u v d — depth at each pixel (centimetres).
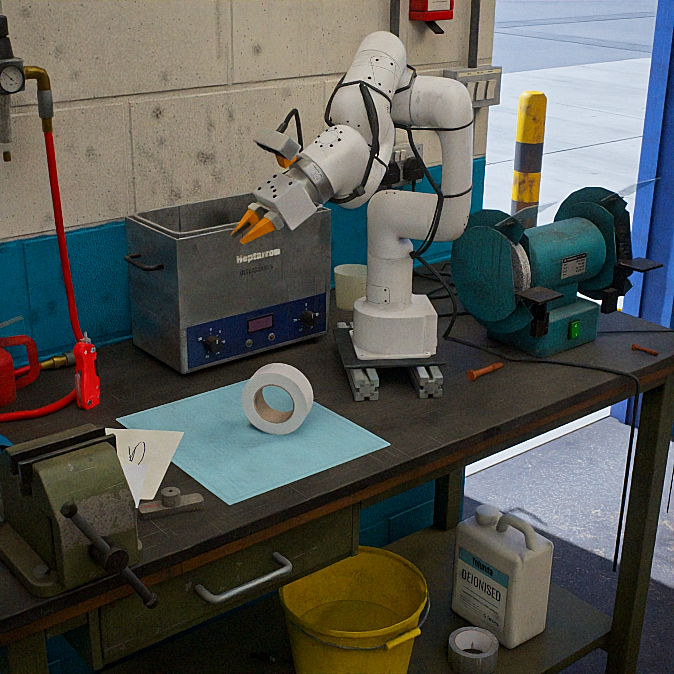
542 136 423.8
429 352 187.6
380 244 181.4
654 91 337.4
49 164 180.2
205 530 142.6
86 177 192.3
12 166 182.9
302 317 199.1
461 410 177.9
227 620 237.2
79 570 126.4
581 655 230.7
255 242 187.9
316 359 197.1
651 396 211.9
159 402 179.1
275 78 211.7
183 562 139.4
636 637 233.2
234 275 187.2
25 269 190.4
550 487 334.0
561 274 196.4
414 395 183.1
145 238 185.9
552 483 336.3
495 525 231.6
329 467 158.9
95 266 198.8
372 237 181.9
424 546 266.0
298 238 193.8
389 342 185.2
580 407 187.0
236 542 144.4
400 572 216.9
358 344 188.5
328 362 195.9
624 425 375.1
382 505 271.1
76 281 197.2
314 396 182.2
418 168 234.1
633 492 221.1
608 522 315.2
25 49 178.2
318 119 221.4
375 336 185.3
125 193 198.3
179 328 183.6
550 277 195.0
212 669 221.8
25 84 180.0
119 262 201.8
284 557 155.2
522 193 430.9
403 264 182.9
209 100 203.7
